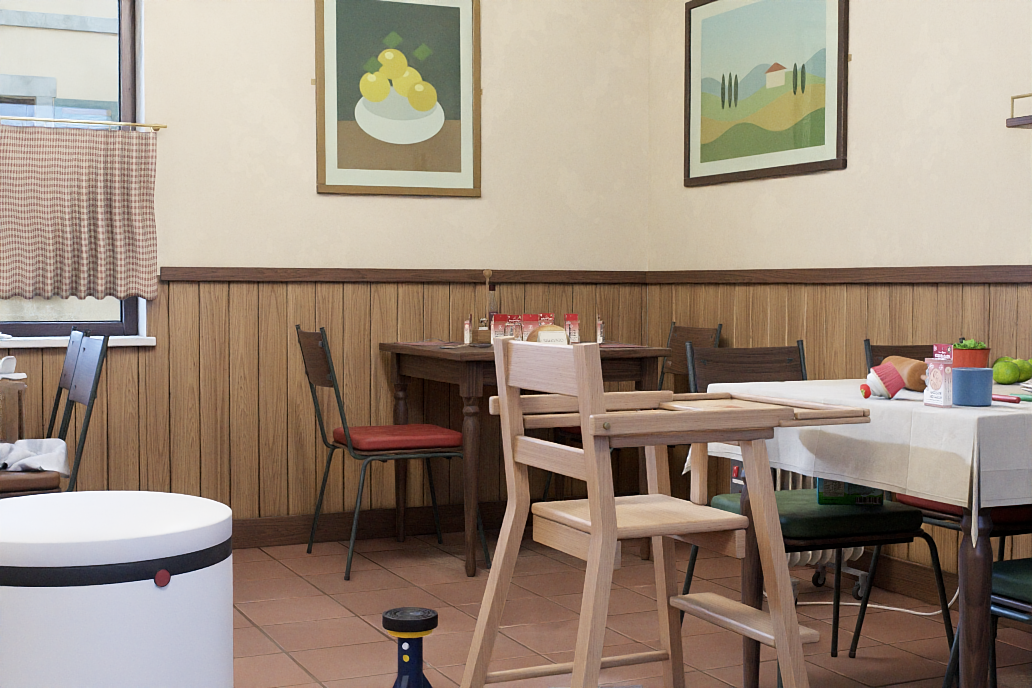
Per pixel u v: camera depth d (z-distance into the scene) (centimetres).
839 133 450.7
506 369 250.1
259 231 498.4
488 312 520.8
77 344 442.1
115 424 479.4
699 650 362.2
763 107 490.9
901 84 426.5
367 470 520.0
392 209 519.9
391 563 475.3
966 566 235.9
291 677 336.3
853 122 447.8
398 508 512.5
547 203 547.9
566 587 438.3
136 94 493.0
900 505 315.8
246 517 500.8
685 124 536.1
